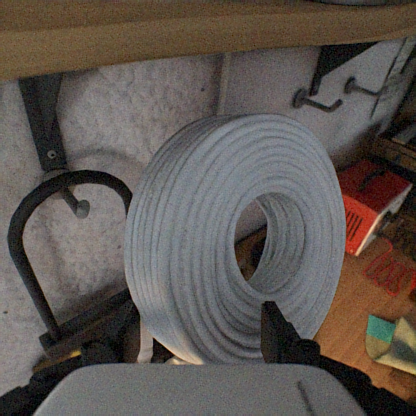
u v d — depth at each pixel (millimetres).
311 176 199
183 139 171
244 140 163
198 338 149
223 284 157
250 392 86
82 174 264
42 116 244
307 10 149
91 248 377
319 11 155
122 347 135
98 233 371
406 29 238
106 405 80
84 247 369
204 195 148
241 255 613
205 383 91
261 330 171
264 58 401
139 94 306
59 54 87
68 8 82
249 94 418
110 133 310
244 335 165
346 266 611
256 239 654
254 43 137
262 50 389
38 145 259
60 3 81
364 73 632
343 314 520
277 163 177
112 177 287
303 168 194
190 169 147
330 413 78
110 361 116
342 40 184
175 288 141
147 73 299
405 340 480
